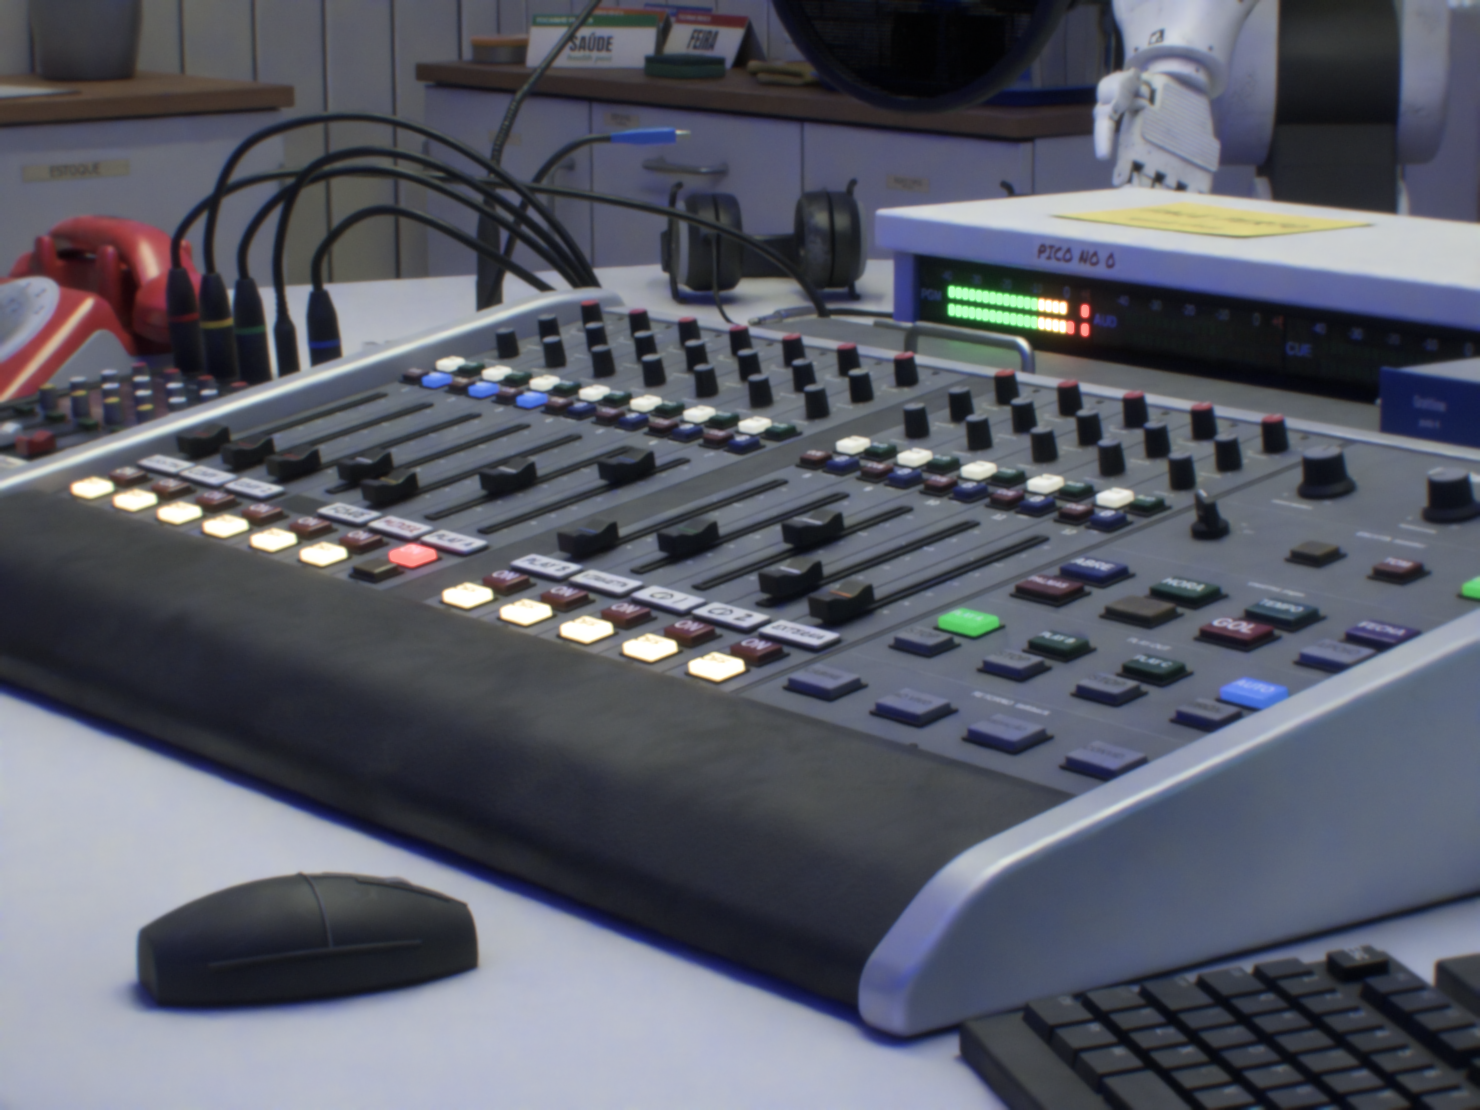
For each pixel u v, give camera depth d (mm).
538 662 1519
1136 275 1992
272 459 1855
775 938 1277
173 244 2258
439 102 5061
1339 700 1323
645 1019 1250
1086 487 1635
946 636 1476
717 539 1647
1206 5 2849
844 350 1882
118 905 1383
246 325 2207
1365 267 1875
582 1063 1206
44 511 1853
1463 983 1247
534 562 1658
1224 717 1349
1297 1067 1132
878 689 1446
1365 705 1327
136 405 2176
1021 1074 1157
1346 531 1539
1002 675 1436
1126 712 1382
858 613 1531
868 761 1357
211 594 1677
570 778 1406
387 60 5580
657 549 1660
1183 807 1280
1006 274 2098
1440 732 1353
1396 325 1871
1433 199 4248
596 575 1626
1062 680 1424
